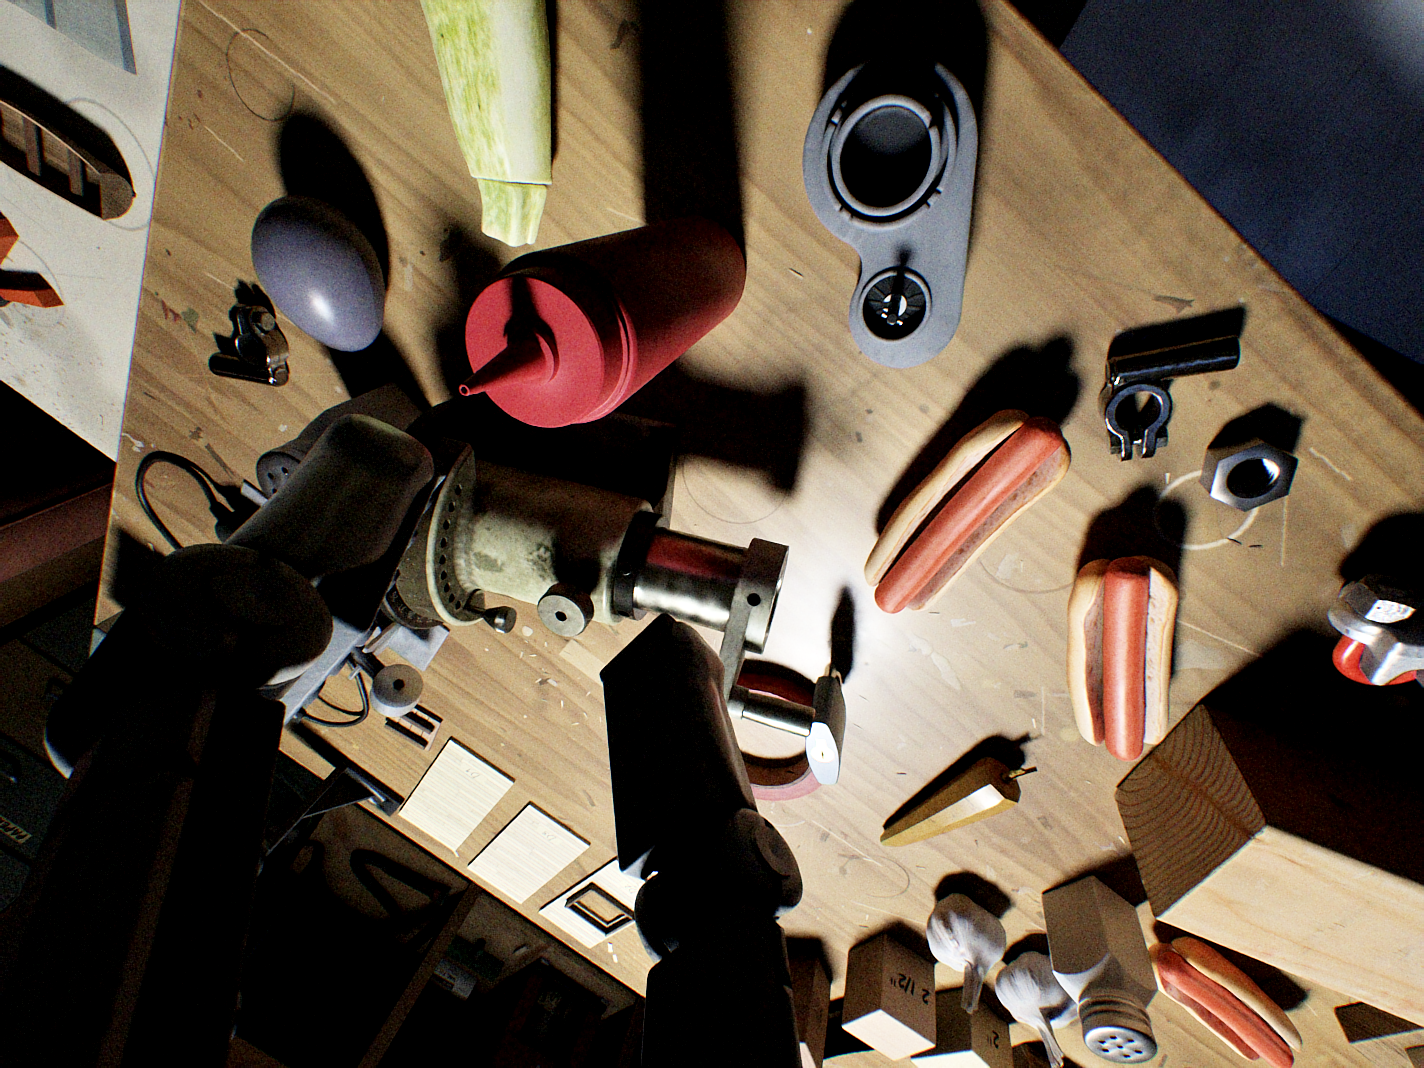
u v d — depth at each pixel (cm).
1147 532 34.5
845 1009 54.7
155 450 50.5
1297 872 31.7
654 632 10.2
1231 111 36.3
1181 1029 52.9
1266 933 33.9
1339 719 36.8
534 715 54.4
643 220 33.4
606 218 33.8
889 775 47.6
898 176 27.2
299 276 33.4
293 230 32.9
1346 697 36.1
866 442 36.0
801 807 51.6
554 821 60.5
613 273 20.2
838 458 36.9
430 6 26.8
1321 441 30.5
